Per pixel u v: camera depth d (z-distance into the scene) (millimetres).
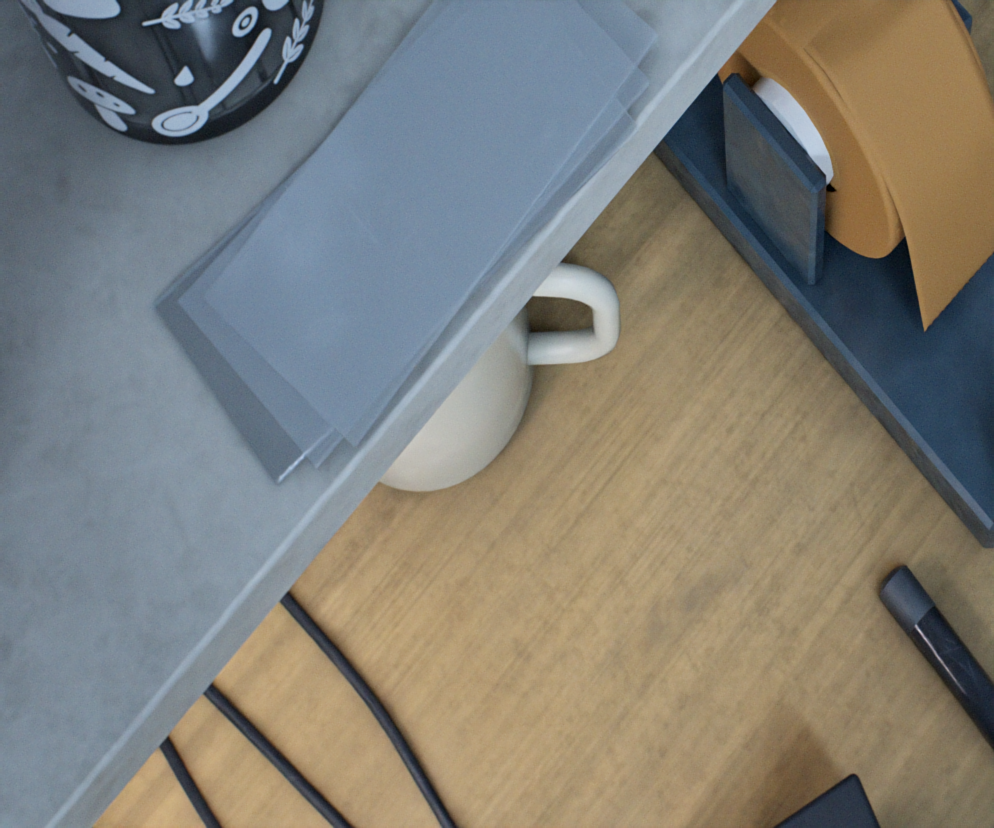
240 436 461
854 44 641
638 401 730
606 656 702
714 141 736
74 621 447
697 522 717
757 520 718
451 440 681
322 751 690
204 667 452
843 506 720
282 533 454
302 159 482
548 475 721
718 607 708
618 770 690
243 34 457
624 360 735
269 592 459
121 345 466
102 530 453
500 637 703
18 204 476
